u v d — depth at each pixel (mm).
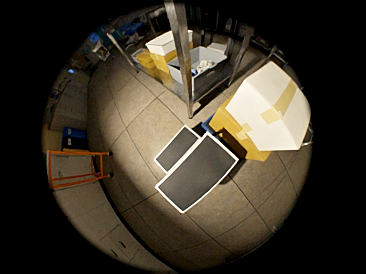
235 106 286
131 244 526
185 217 670
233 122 343
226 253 416
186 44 173
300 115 102
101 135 1162
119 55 1883
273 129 170
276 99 136
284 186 441
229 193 625
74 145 941
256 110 201
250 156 376
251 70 749
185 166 339
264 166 575
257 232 402
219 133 566
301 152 414
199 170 324
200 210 655
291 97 117
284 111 124
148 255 498
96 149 1151
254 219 473
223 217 581
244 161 645
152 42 492
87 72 2397
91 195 661
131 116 1034
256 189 555
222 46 643
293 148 116
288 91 121
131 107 1067
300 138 98
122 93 1203
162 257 566
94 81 1983
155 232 691
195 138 566
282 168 496
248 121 266
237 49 857
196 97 607
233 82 790
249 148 343
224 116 367
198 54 593
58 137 794
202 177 316
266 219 418
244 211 537
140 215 775
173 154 582
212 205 639
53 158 412
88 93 1891
